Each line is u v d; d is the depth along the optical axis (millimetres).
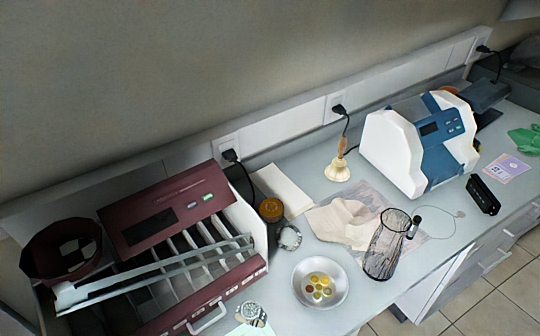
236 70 918
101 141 830
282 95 1063
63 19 651
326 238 981
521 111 1416
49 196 805
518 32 1661
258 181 1146
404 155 1037
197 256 898
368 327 1704
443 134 1060
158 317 773
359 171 1182
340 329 821
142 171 882
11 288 947
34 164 778
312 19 957
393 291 886
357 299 871
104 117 799
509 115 1399
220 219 1015
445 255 958
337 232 1002
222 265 911
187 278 887
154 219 776
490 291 1837
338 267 896
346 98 1163
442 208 1071
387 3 1079
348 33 1063
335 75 1142
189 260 922
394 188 1128
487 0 1367
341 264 938
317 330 819
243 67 925
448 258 955
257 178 1153
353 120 1324
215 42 839
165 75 819
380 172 1179
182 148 919
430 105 1167
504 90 1321
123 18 701
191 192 820
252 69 945
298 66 1030
